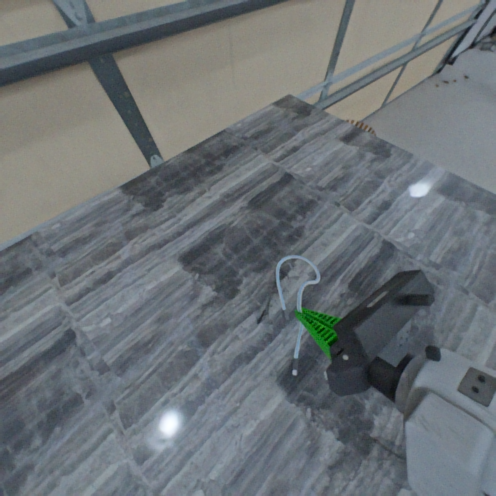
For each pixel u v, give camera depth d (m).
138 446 0.330
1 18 0.415
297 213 0.552
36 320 0.430
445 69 2.422
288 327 0.412
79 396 0.364
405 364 0.194
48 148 0.602
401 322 0.175
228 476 0.311
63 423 0.346
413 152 1.713
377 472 0.309
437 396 0.148
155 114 0.728
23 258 0.503
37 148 0.586
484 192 0.574
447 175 0.609
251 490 0.303
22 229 0.706
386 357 0.201
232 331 0.411
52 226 0.549
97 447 0.330
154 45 0.597
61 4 0.442
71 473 0.316
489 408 0.135
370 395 0.355
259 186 0.604
